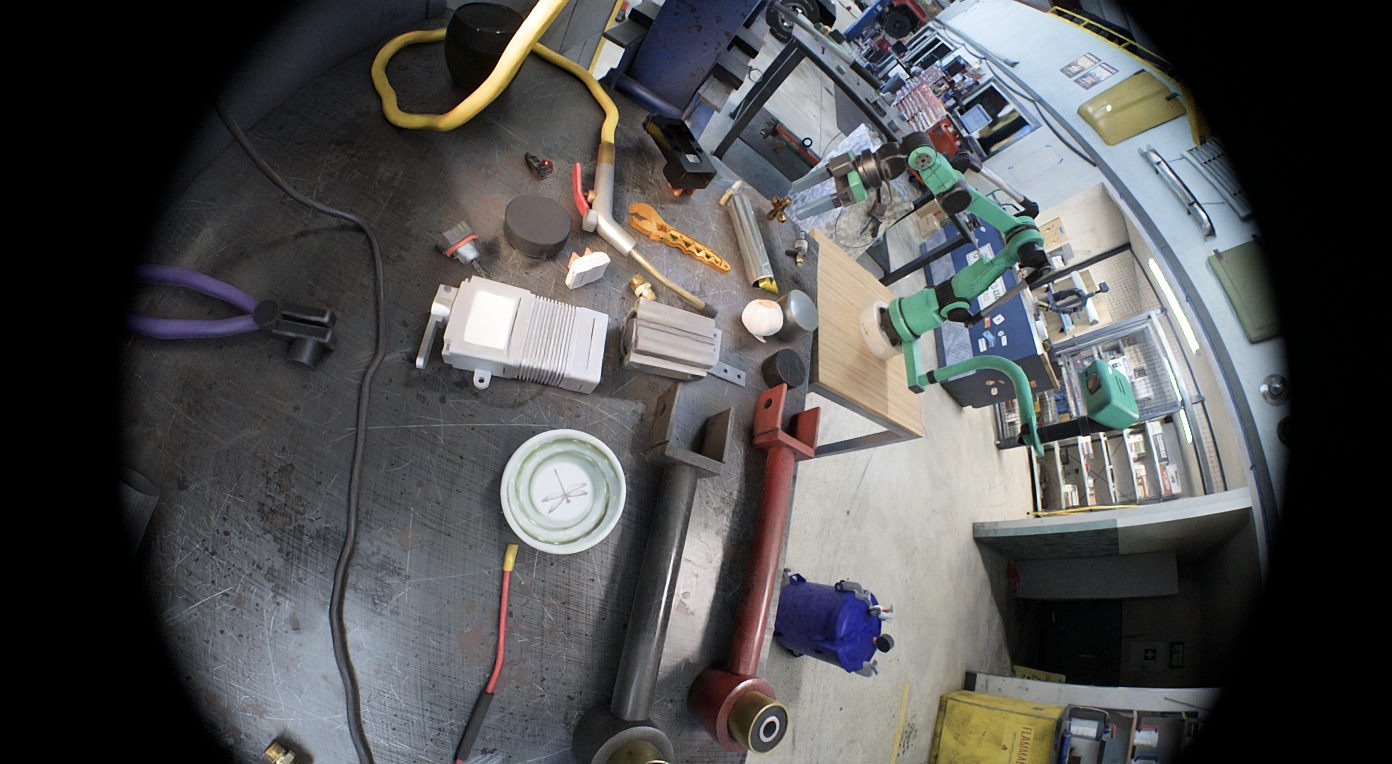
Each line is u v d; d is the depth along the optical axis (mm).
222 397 147
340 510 185
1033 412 484
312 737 129
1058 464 4356
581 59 926
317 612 160
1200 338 1486
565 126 360
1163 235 1807
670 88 460
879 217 1412
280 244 182
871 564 1864
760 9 675
